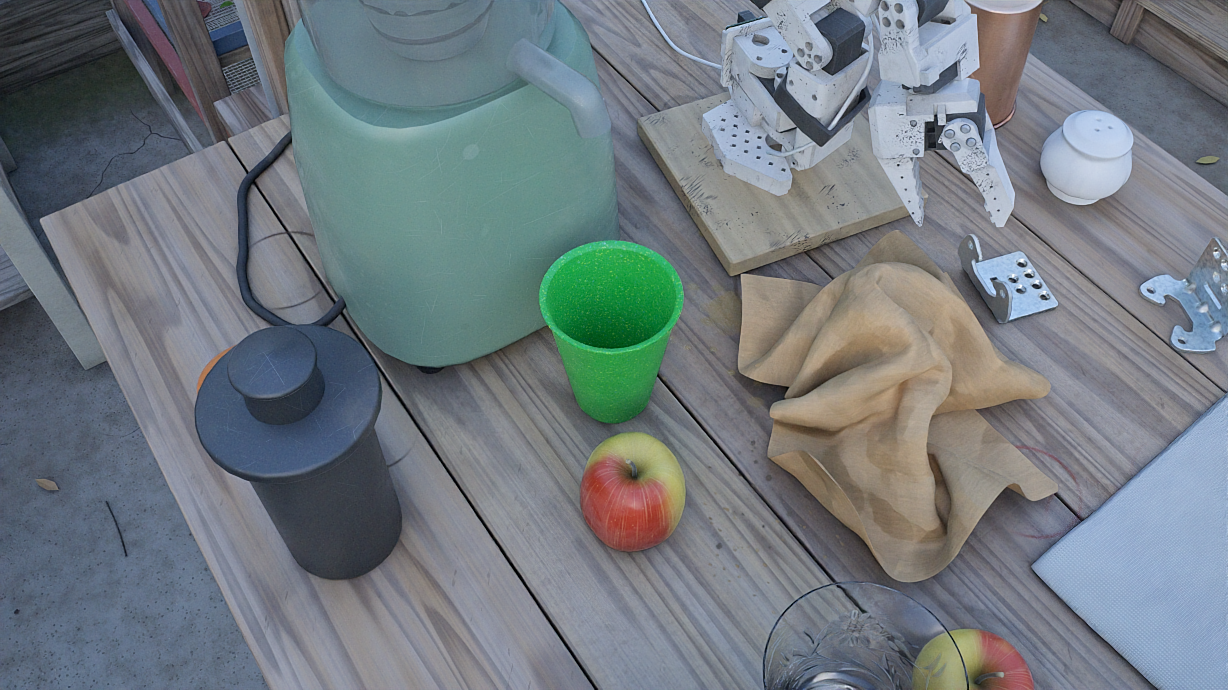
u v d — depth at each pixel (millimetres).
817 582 651
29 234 1587
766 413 721
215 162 863
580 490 654
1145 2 2210
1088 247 804
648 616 639
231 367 528
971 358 683
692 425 716
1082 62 2271
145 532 1649
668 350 752
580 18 965
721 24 959
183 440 712
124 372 744
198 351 754
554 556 662
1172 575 644
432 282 661
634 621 637
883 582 650
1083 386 732
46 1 2153
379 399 557
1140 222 818
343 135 596
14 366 1832
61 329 1737
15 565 1617
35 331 1876
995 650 566
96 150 2138
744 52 796
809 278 788
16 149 2142
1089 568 640
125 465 1718
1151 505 673
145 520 1661
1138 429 711
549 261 700
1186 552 653
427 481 693
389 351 723
